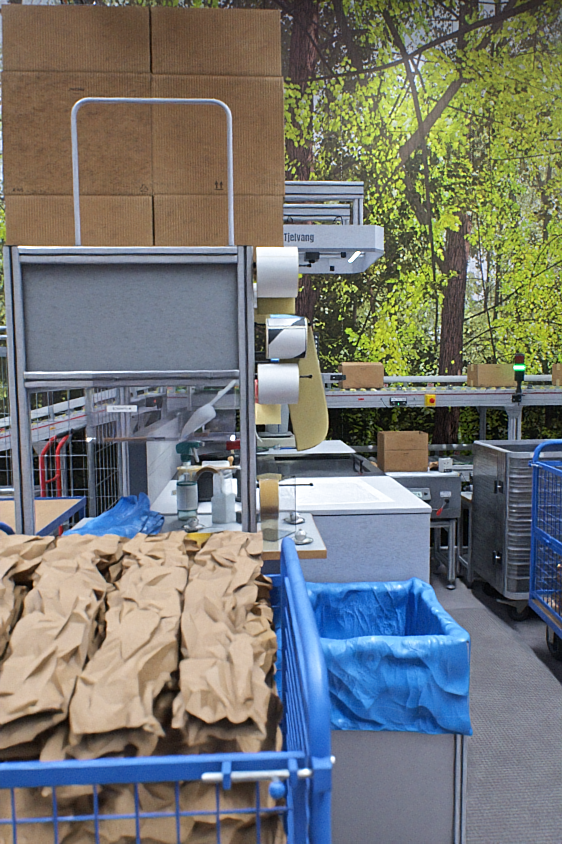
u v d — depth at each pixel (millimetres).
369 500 2307
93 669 873
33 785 756
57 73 1647
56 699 825
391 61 4940
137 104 1660
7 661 888
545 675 3029
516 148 5051
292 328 1578
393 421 5179
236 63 1674
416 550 2199
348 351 5110
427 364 5156
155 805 870
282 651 1475
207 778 747
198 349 1613
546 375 5117
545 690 2881
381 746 1721
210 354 1615
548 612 3127
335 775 1720
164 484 2591
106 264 1582
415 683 1672
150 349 1606
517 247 5118
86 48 1649
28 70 1643
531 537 3297
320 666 802
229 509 2180
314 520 2169
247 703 836
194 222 1676
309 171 4974
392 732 1719
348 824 1734
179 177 1671
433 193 5044
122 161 1661
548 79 5020
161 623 953
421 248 5075
